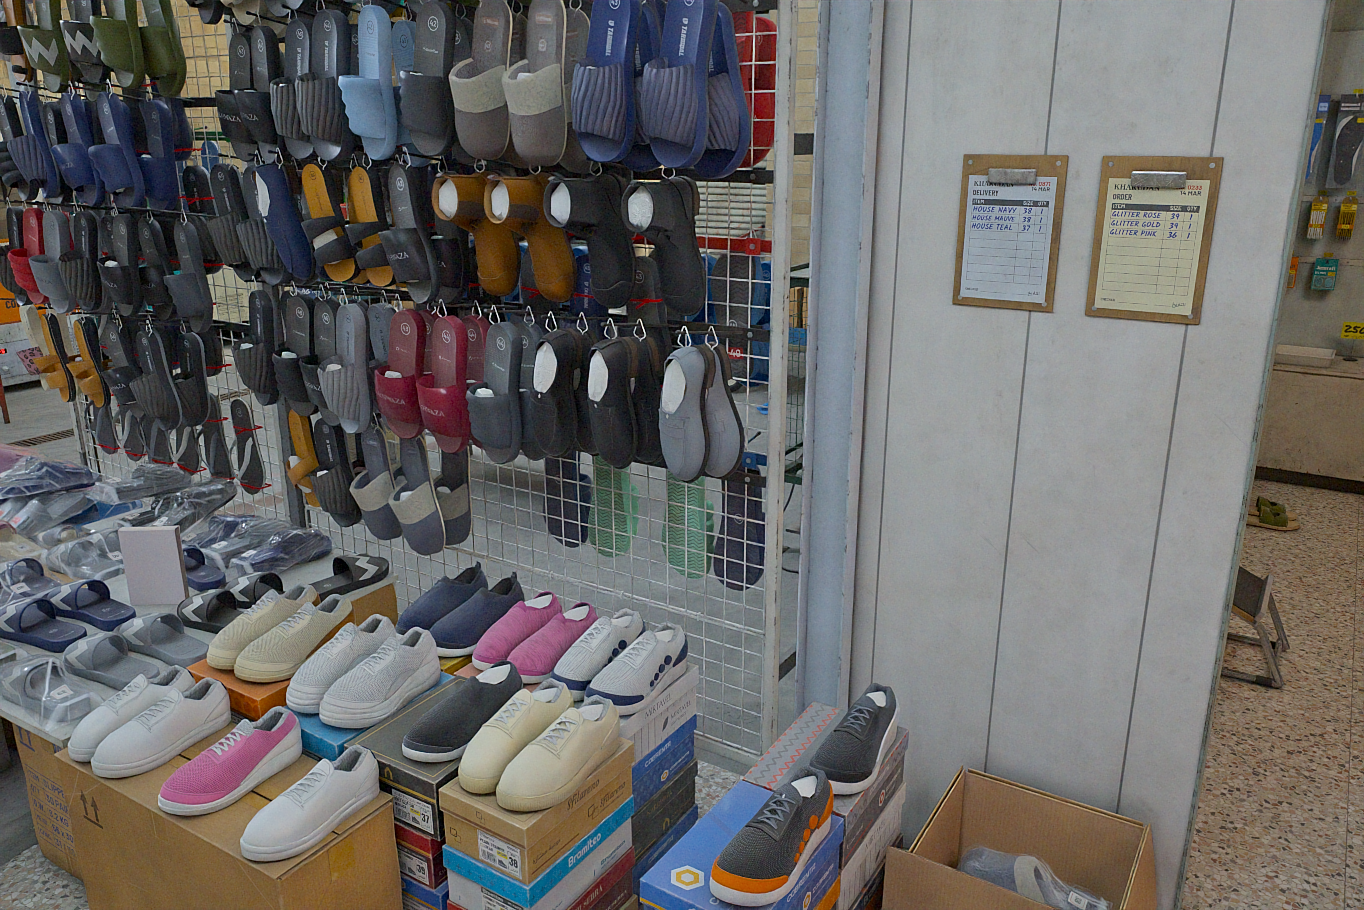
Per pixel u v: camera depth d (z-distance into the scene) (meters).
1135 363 1.738
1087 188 1.710
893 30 1.813
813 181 1.887
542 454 2.219
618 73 1.750
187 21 7.246
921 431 1.974
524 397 2.141
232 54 2.445
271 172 2.322
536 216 1.989
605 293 1.995
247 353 2.564
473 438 2.332
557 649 2.057
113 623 2.324
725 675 2.941
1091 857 1.960
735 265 2.066
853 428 1.977
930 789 2.164
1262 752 2.573
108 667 2.133
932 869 1.676
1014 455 1.889
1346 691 2.851
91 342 2.952
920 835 1.857
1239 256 1.617
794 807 1.509
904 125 1.845
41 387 6.255
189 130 2.798
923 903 1.701
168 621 2.312
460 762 1.732
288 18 2.419
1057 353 1.802
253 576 2.431
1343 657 3.035
